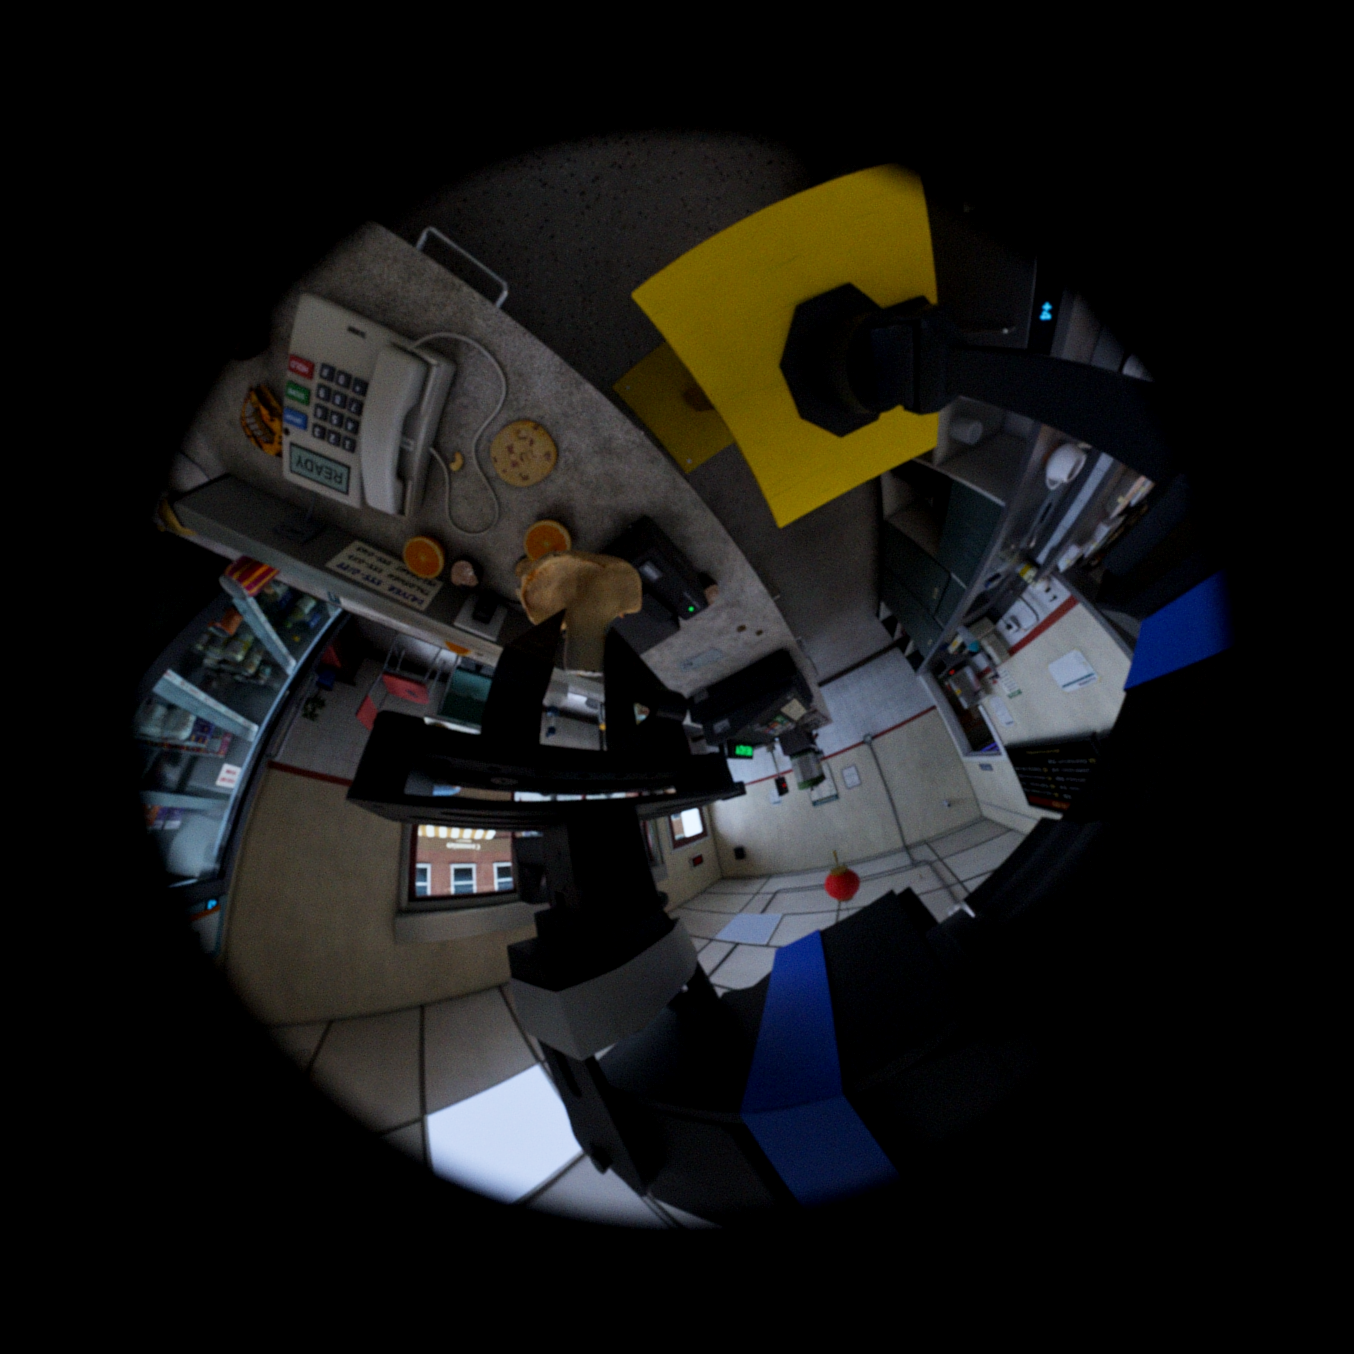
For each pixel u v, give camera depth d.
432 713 1.514
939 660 1.433
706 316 0.100
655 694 0.105
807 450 0.255
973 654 0.987
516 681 0.065
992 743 2.020
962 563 0.645
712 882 3.178
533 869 0.084
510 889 1.355
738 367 0.155
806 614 2.049
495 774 0.058
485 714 0.055
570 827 0.059
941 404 0.077
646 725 0.106
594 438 0.204
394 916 0.532
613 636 0.143
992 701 1.097
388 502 0.126
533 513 0.267
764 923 1.616
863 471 0.276
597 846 0.060
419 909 0.683
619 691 0.137
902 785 2.286
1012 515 0.293
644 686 0.111
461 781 0.055
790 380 0.161
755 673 0.748
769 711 0.729
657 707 0.102
